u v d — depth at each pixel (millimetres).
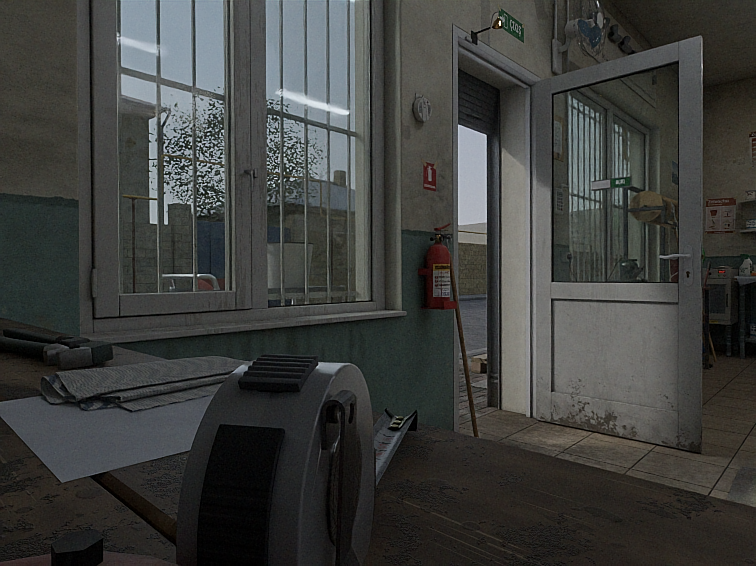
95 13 1437
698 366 2606
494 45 2853
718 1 4231
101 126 1450
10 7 1220
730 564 144
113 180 1474
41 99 1267
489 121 3497
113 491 202
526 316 3299
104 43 1455
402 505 182
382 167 2329
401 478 206
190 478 99
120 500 197
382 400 2186
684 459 2541
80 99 1421
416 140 2349
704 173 6196
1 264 1209
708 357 4917
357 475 130
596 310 2969
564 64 3538
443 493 192
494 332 3567
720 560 146
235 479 95
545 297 3167
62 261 1302
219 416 106
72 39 1317
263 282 1862
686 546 154
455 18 2574
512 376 3436
